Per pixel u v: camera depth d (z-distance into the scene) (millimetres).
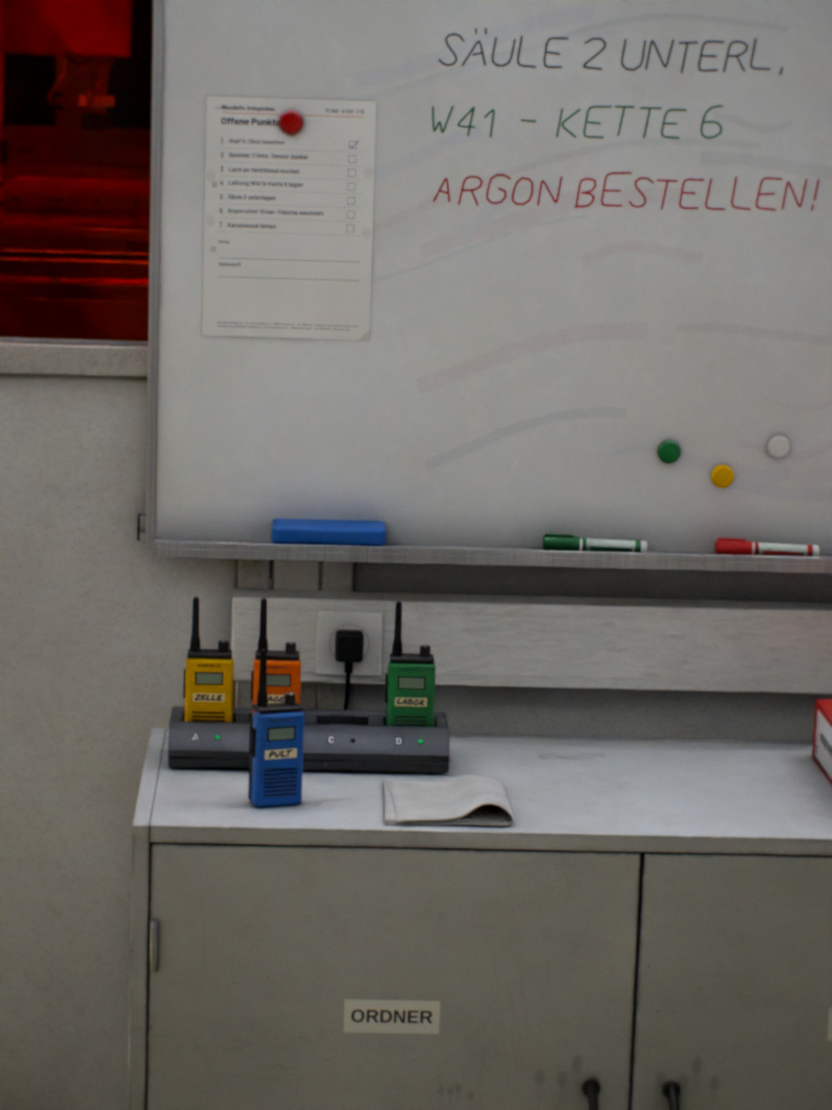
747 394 3645
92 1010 3830
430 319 3610
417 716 3506
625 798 3413
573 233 3597
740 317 3626
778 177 3594
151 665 3743
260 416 3624
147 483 3631
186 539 3650
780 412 3651
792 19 3557
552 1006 3300
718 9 3551
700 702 3783
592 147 3577
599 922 3283
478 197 3583
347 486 3646
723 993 3305
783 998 3309
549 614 3675
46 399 3672
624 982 3298
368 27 3538
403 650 3674
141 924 3260
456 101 3560
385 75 3550
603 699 3777
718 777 3520
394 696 3500
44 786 3768
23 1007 3825
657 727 3787
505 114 3565
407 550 3606
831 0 3555
